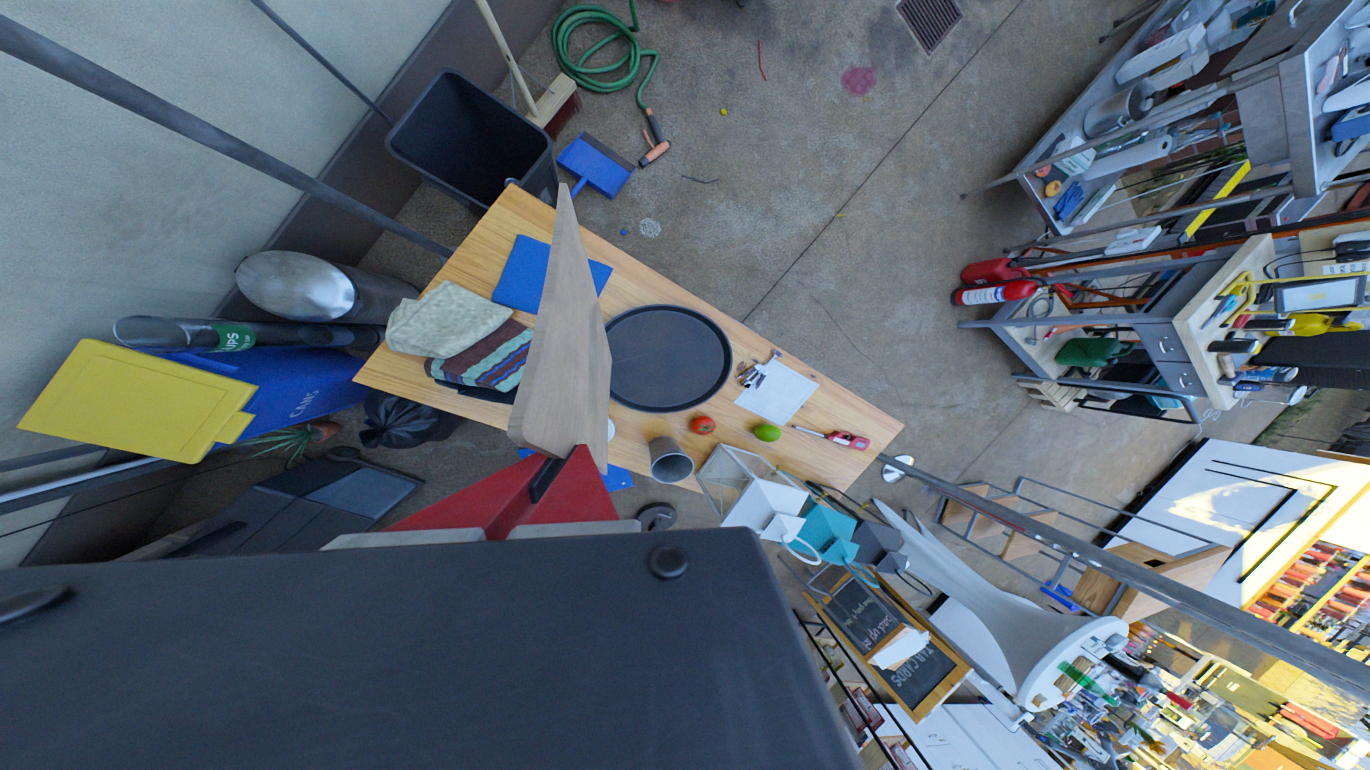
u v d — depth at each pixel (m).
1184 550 3.065
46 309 0.583
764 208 1.402
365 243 1.037
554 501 0.081
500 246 0.468
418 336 0.440
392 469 1.292
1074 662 1.241
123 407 0.651
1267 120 1.016
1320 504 2.705
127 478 0.862
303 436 1.095
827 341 1.714
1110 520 3.532
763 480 0.507
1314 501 2.741
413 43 0.767
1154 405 1.910
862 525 0.610
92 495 0.877
